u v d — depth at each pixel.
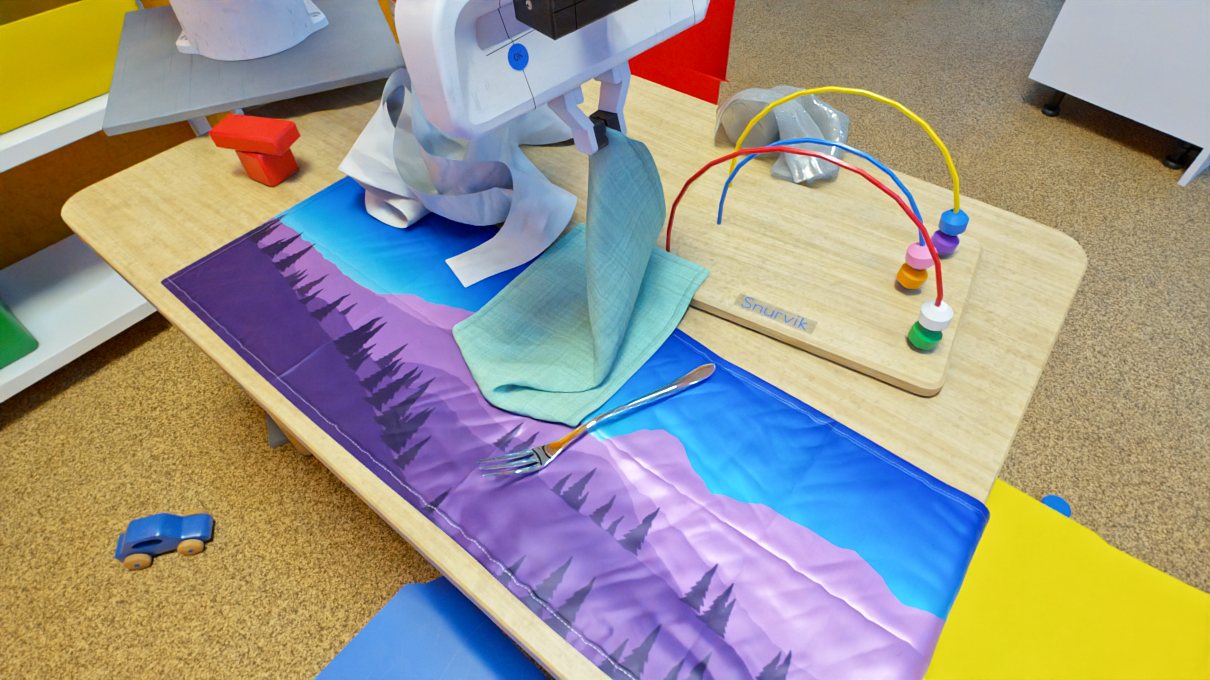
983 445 0.464
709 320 0.549
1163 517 0.967
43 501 1.013
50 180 1.247
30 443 1.085
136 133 1.327
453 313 0.558
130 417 1.117
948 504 0.432
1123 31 1.462
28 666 0.853
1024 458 1.037
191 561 0.945
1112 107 1.548
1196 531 0.952
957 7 2.195
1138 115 1.514
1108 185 1.516
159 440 1.085
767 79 1.881
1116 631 0.574
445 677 0.553
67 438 1.090
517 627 0.386
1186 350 1.180
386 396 0.500
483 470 0.455
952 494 0.437
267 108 0.798
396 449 0.468
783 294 0.546
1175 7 1.370
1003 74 1.879
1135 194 1.492
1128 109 1.524
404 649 0.567
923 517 0.427
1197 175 1.537
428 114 0.342
